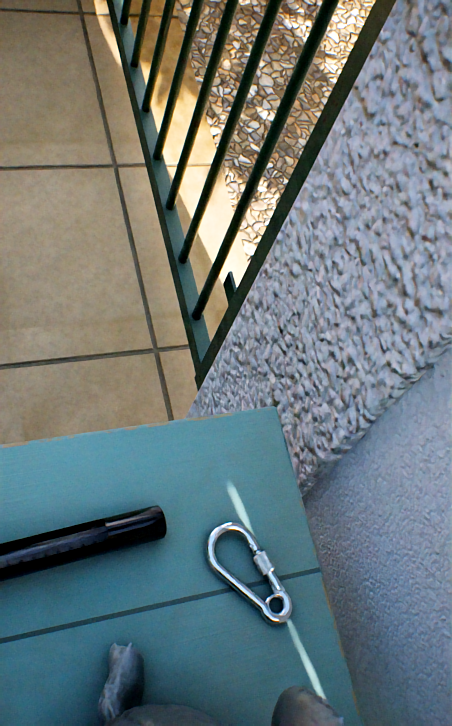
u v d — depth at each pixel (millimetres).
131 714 469
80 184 1349
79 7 1526
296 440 760
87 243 1304
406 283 562
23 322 1213
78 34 1492
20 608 533
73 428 1164
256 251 910
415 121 534
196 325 1173
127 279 1296
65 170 1353
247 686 552
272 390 802
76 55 1469
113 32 1520
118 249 1316
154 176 1270
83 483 580
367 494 671
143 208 1364
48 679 519
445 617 583
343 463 703
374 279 602
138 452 602
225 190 1432
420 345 554
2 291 1225
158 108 1470
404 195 554
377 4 635
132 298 1284
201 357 1153
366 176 598
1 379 1165
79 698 519
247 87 925
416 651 621
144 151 1309
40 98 1404
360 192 608
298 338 734
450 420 552
